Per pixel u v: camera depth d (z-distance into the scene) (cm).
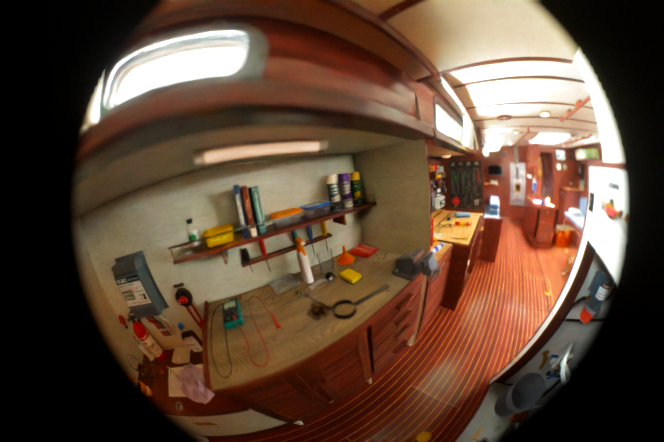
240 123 24.7
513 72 33.4
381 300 58.0
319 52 30.3
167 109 9.9
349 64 37.2
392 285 66.3
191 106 12.7
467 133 119.8
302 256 72.1
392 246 97.2
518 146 240.0
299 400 31.0
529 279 101.8
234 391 15.8
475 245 157.7
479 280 146.4
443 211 212.7
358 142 69.3
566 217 121.3
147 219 32.5
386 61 45.9
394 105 54.3
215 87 14.4
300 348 37.2
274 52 23.7
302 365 31.2
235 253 64.0
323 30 27.8
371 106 35.6
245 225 55.7
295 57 27.3
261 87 19.4
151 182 32.5
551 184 186.1
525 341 42.1
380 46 37.2
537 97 40.6
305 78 31.2
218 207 58.3
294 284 71.6
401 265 73.9
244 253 64.2
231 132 28.2
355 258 96.8
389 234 97.2
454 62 39.5
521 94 49.0
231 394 14.7
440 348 83.8
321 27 26.4
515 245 180.6
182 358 24.8
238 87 16.9
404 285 64.6
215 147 33.0
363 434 24.7
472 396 29.1
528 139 158.6
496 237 162.2
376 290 63.7
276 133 38.5
